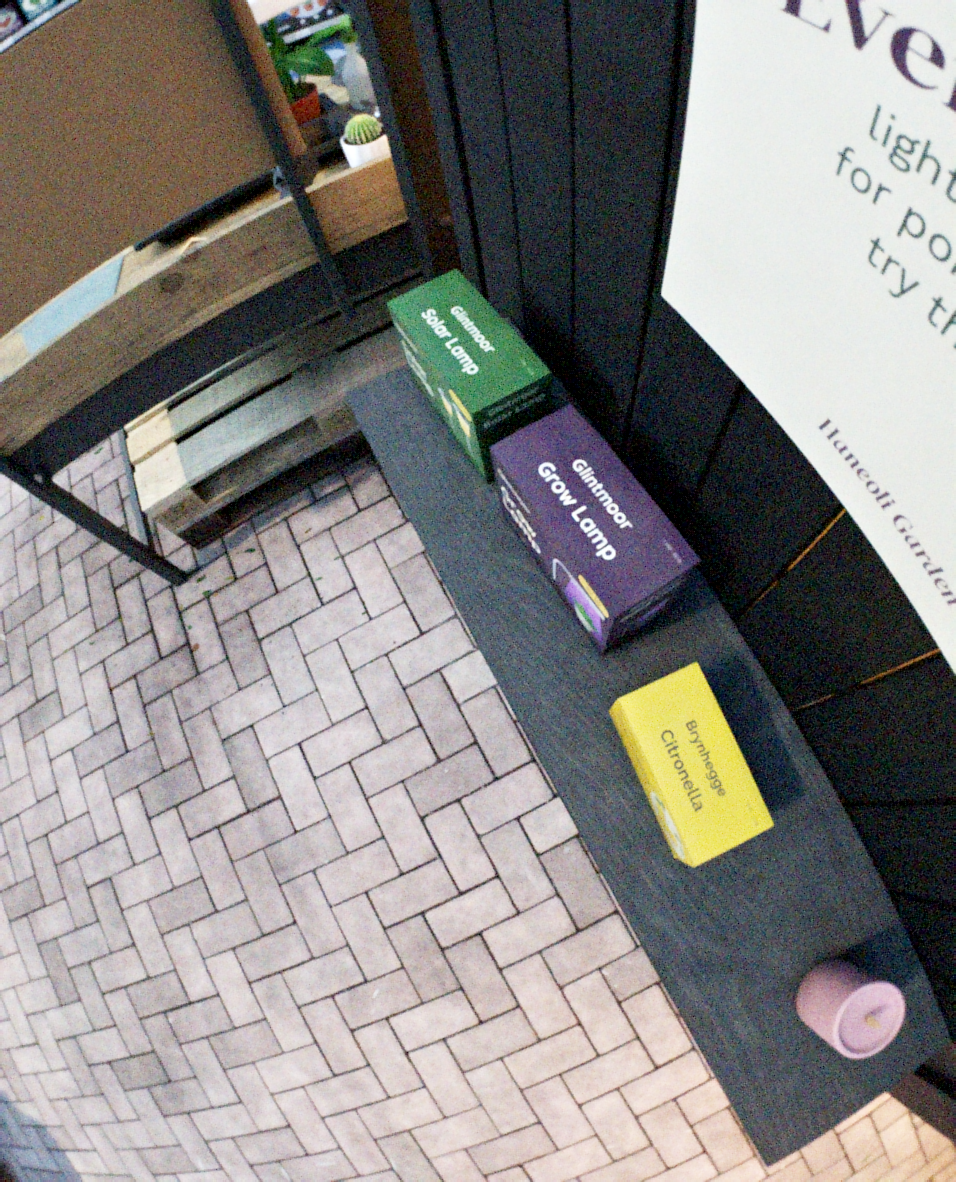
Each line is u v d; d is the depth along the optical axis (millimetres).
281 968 1319
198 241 974
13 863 1481
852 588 346
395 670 1536
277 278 984
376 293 1756
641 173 316
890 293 201
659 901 478
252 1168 1124
